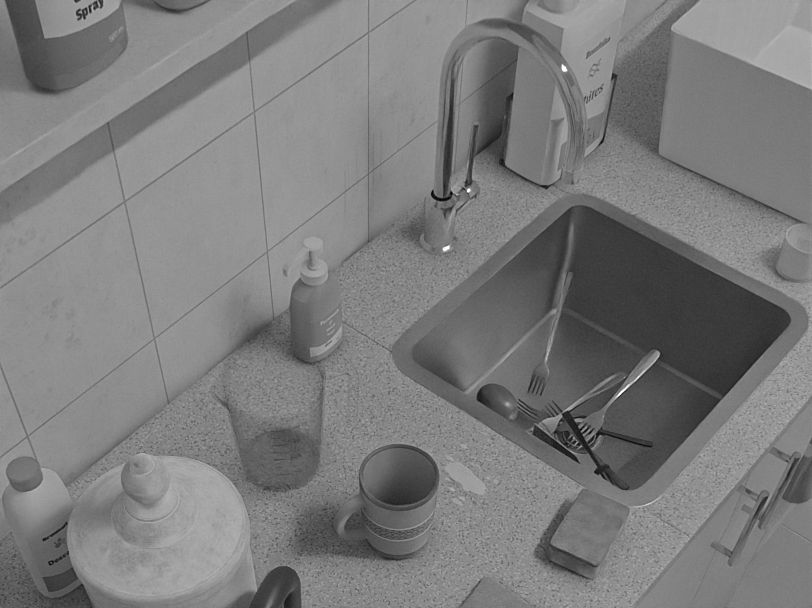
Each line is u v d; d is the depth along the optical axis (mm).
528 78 1568
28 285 1179
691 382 1758
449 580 1329
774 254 1618
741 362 1672
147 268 1308
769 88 1529
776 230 1644
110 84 902
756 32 1806
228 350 1527
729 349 1671
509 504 1386
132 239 1262
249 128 1310
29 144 863
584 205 1669
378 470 1313
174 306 1385
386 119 1513
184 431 1444
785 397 1478
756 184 1655
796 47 1869
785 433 1567
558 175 1682
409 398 1474
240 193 1363
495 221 1651
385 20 1394
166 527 1083
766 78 1521
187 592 1087
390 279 1588
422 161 1642
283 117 1346
